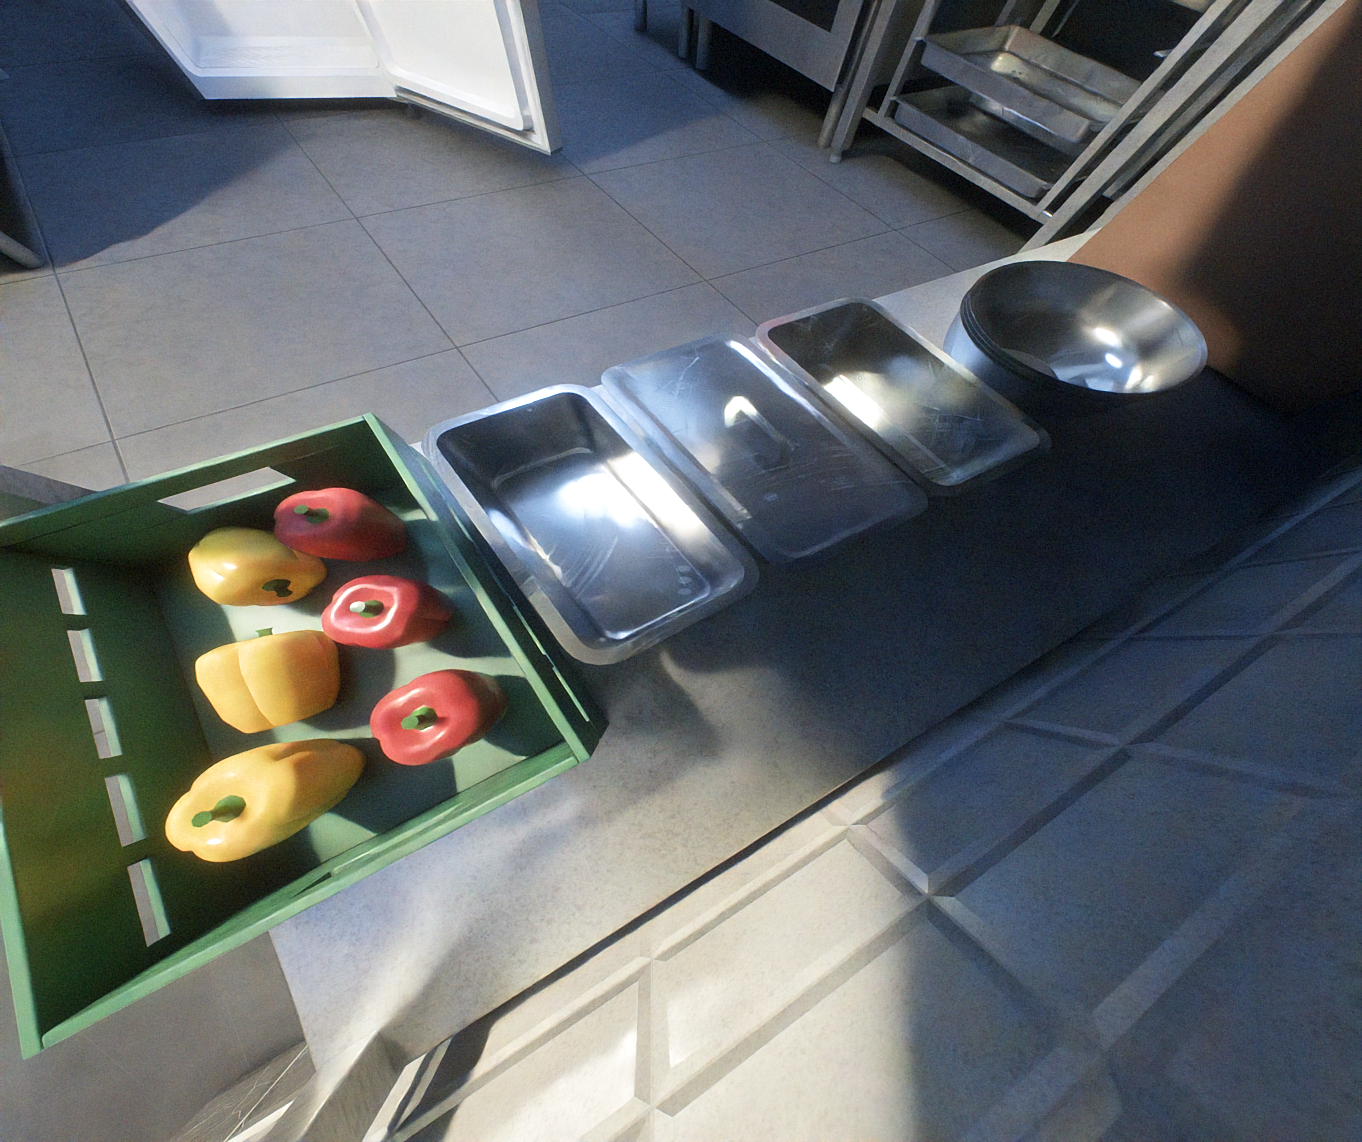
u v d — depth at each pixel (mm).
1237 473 517
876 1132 156
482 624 373
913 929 227
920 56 1014
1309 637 300
